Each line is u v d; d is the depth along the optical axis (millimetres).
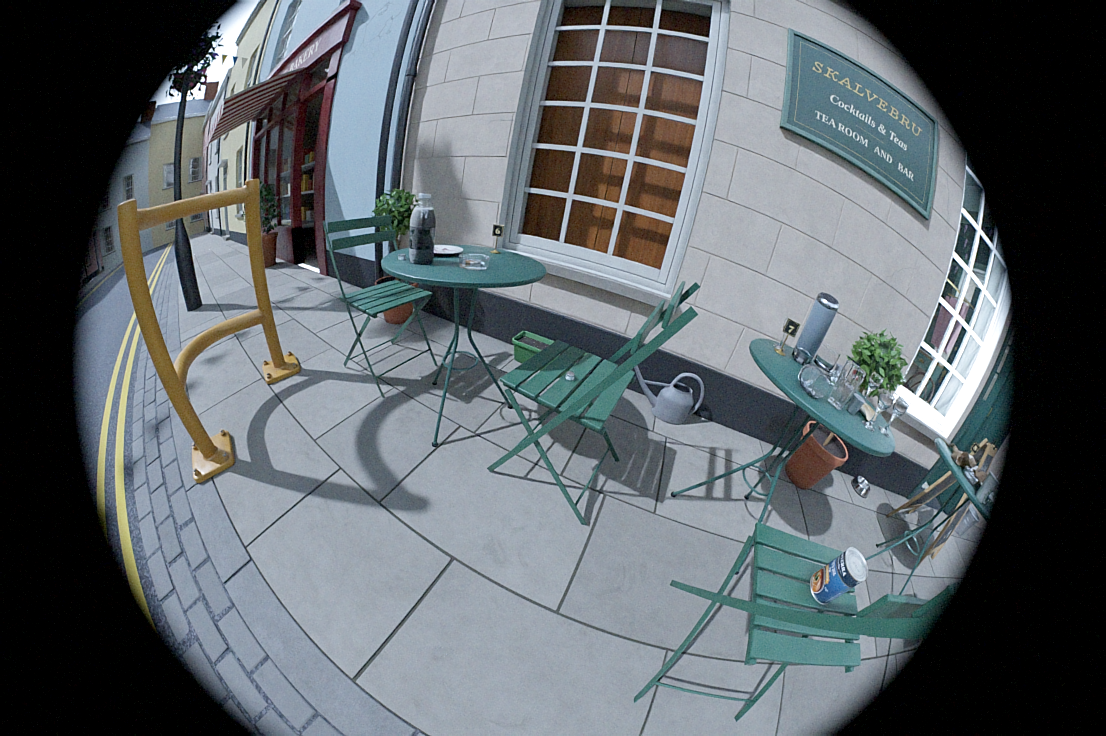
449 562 732
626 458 1246
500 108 1303
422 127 1532
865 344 808
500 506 946
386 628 498
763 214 1035
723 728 266
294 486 764
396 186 1754
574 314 1704
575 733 325
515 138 1399
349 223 1102
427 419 1242
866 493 1016
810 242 964
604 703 403
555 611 651
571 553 828
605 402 829
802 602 307
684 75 912
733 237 1152
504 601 656
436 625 550
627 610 661
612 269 1562
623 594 709
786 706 250
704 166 1110
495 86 1240
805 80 570
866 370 798
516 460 1145
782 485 1156
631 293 1465
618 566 796
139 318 299
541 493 1025
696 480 1166
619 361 1692
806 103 638
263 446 841
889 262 740
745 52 653
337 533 690
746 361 1364
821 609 280
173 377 466
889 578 502
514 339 1748
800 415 1294
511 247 1761
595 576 760
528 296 1782
